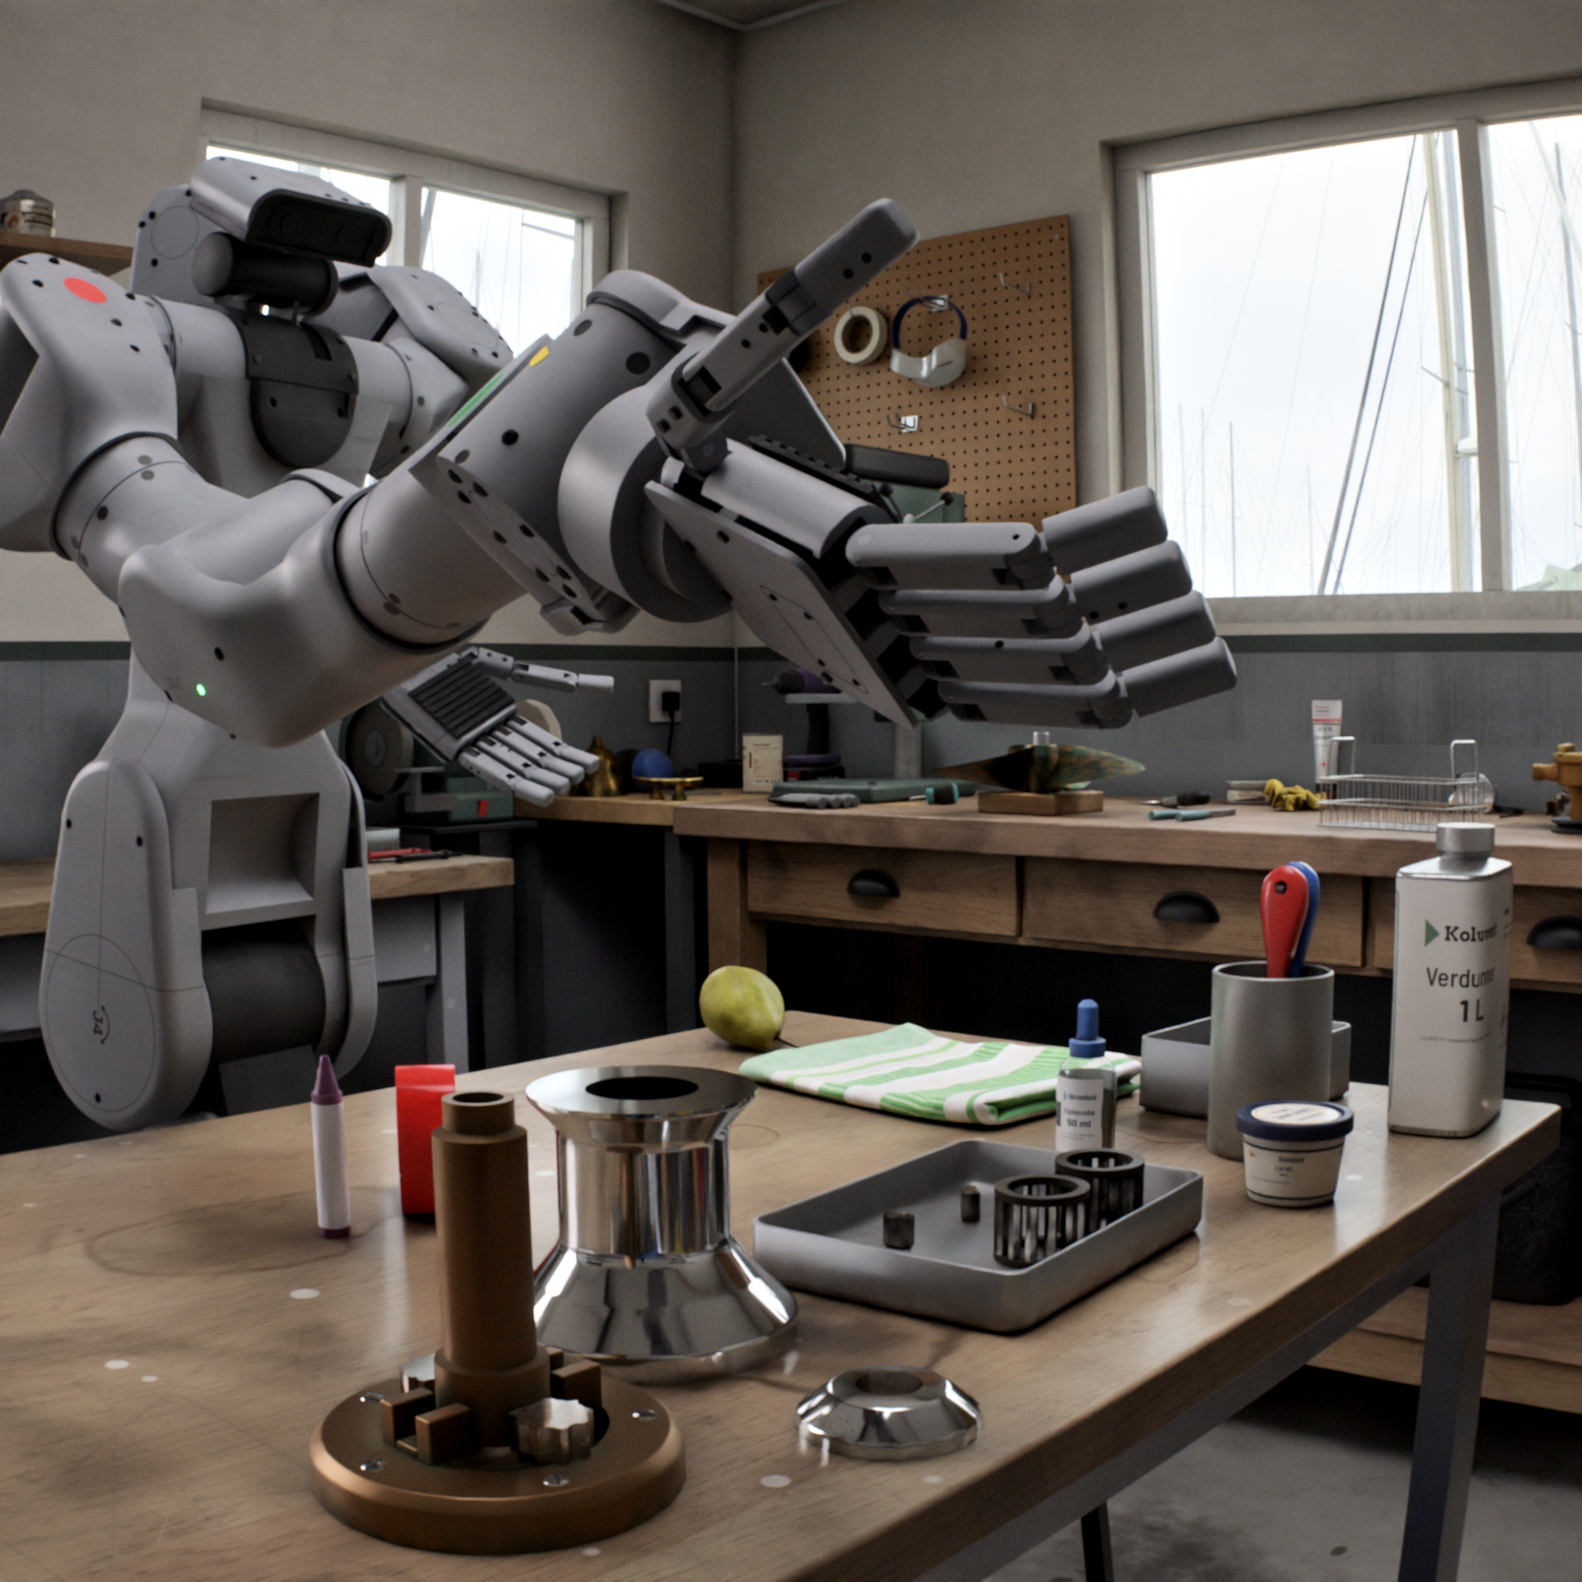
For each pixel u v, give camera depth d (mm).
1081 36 3113
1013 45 3213
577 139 3357
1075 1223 839
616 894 3527
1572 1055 2636
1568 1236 2249
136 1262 832
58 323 938
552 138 3308
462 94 3133
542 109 3283
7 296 955
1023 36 3196
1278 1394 2632
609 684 1506
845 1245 798
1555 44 2525
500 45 3192
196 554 855
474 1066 2997
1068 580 3191
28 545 967
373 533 735
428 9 3055
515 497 577
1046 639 464
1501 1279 2298
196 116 2710
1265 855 2287
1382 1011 2855
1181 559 442
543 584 683
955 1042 1349
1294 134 2905
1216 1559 2086
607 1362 699
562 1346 706
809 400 581
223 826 1237
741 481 501
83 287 1000
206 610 821
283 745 840
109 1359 697
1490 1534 2077
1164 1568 2072
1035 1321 761
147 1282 802
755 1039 1385
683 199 3587
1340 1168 1008
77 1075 1203
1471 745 2732
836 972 3622
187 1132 1106
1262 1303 781
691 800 3102
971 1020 3409
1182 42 2977
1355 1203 934
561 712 3401
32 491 942
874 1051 1334
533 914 3301
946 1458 623
